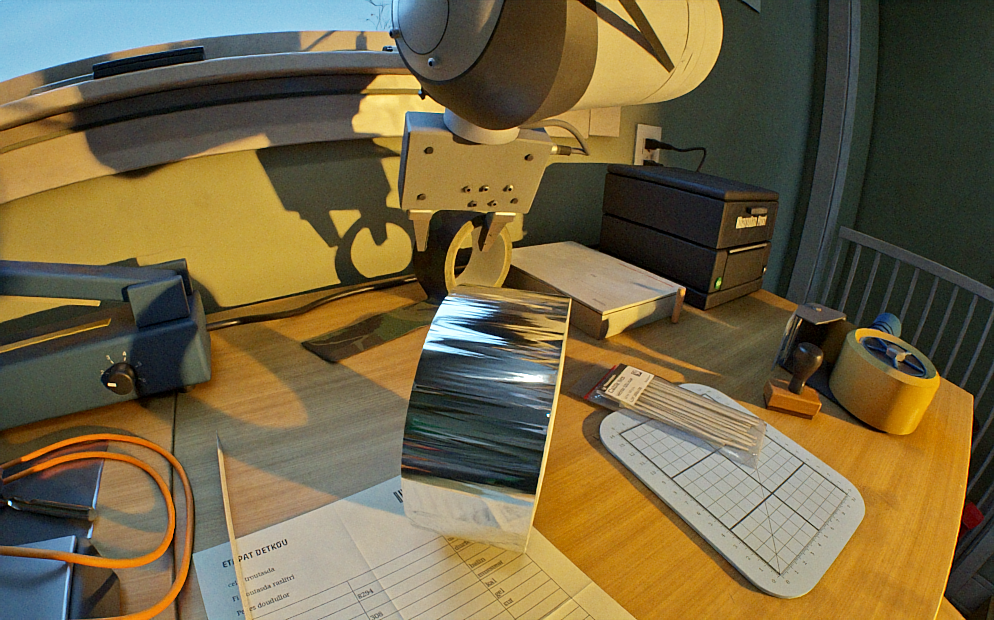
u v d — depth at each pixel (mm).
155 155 359
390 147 497
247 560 189
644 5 133
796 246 1167
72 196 338
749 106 811
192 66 317
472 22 124
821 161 1002
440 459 152
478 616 171
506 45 126
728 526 203
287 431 284
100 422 273
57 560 124
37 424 258
